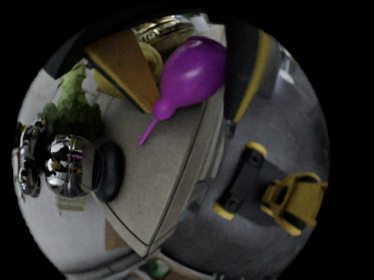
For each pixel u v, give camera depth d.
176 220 0.101
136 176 0.080
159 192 0.067
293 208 0.093
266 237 0.405
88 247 0.336
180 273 0.566
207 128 0.087
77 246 0.253
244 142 0.730
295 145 0.413
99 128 0.121
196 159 0.084
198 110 0.065
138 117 0.095
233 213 0.553
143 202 0.072
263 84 0.507
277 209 0.181
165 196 0.064
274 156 0.560
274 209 0.200
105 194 0.077
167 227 0.082
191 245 0.744
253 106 0.705
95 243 0.400
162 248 0.867
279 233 0.325
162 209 0.063
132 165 0.084
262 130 0.647
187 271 0.549
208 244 0.675
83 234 0.324
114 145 0.089
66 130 0.062
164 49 0.083
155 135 0.078
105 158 0.079
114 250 0.581
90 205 0.385
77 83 0.074
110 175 0.076
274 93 0.542
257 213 0.446
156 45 0.071
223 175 0.777
